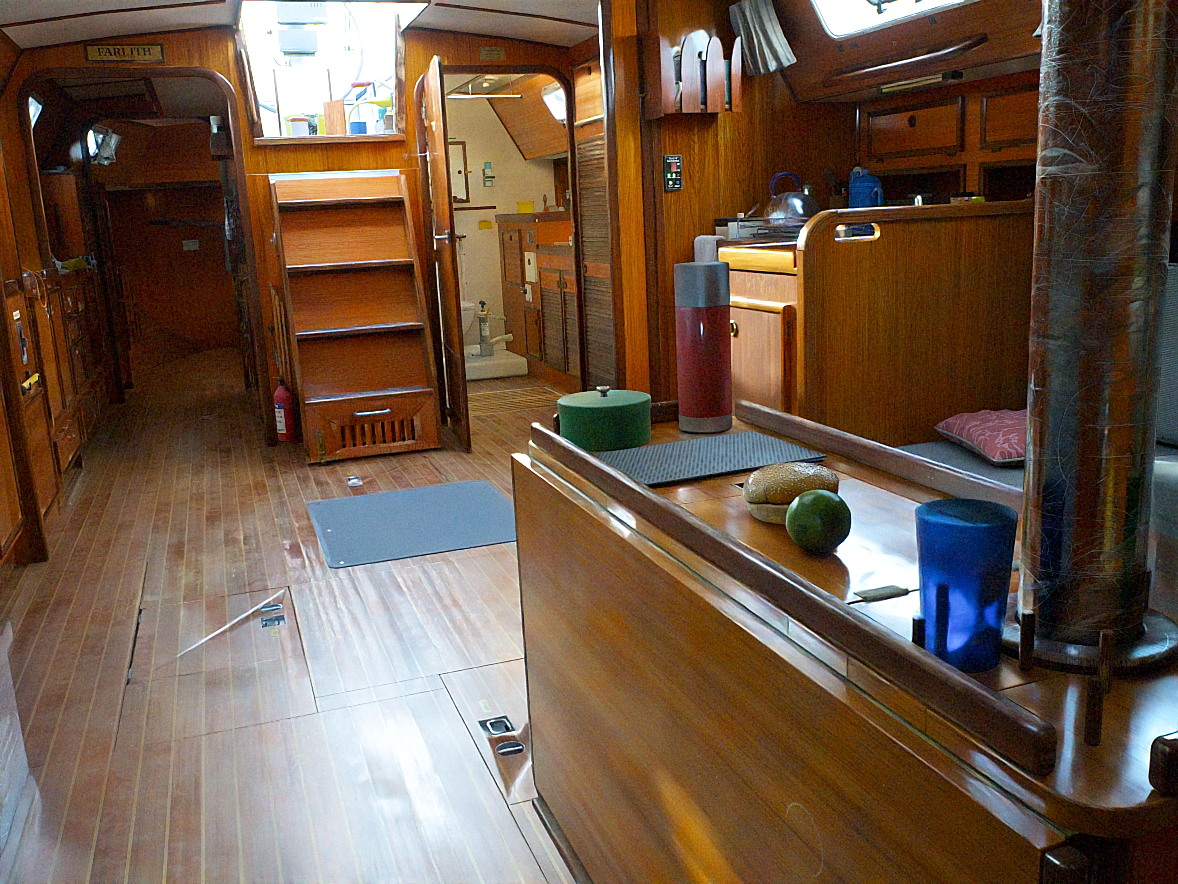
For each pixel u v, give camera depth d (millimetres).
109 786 2058
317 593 3084
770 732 896
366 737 2210
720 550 999
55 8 3867
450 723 2254
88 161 6351
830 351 2598
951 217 2645
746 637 918
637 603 1169
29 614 3020
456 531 3613
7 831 1900
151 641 2781
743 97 3855
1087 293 724
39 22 4014
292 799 1984
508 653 2600
